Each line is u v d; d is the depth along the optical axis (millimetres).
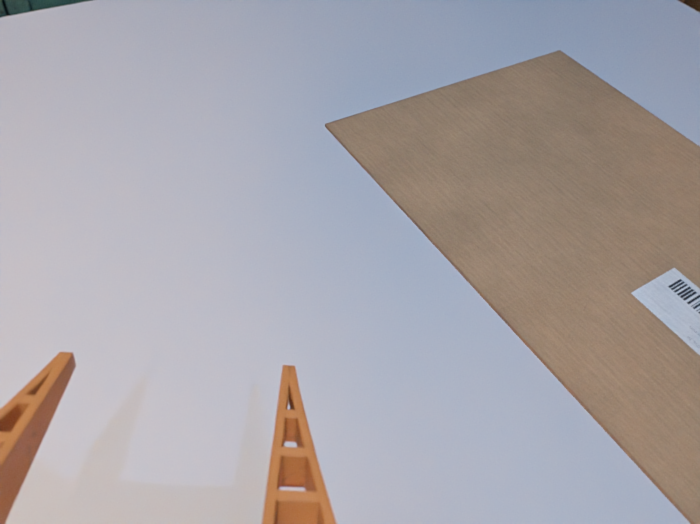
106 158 489
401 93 583
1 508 147
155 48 598
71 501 317
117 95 544
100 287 407
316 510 147
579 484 346
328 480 336
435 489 337
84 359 371
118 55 584
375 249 450
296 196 479
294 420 169
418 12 690
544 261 451
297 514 147
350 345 394
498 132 550
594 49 669
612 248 466
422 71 611
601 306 428
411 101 570
